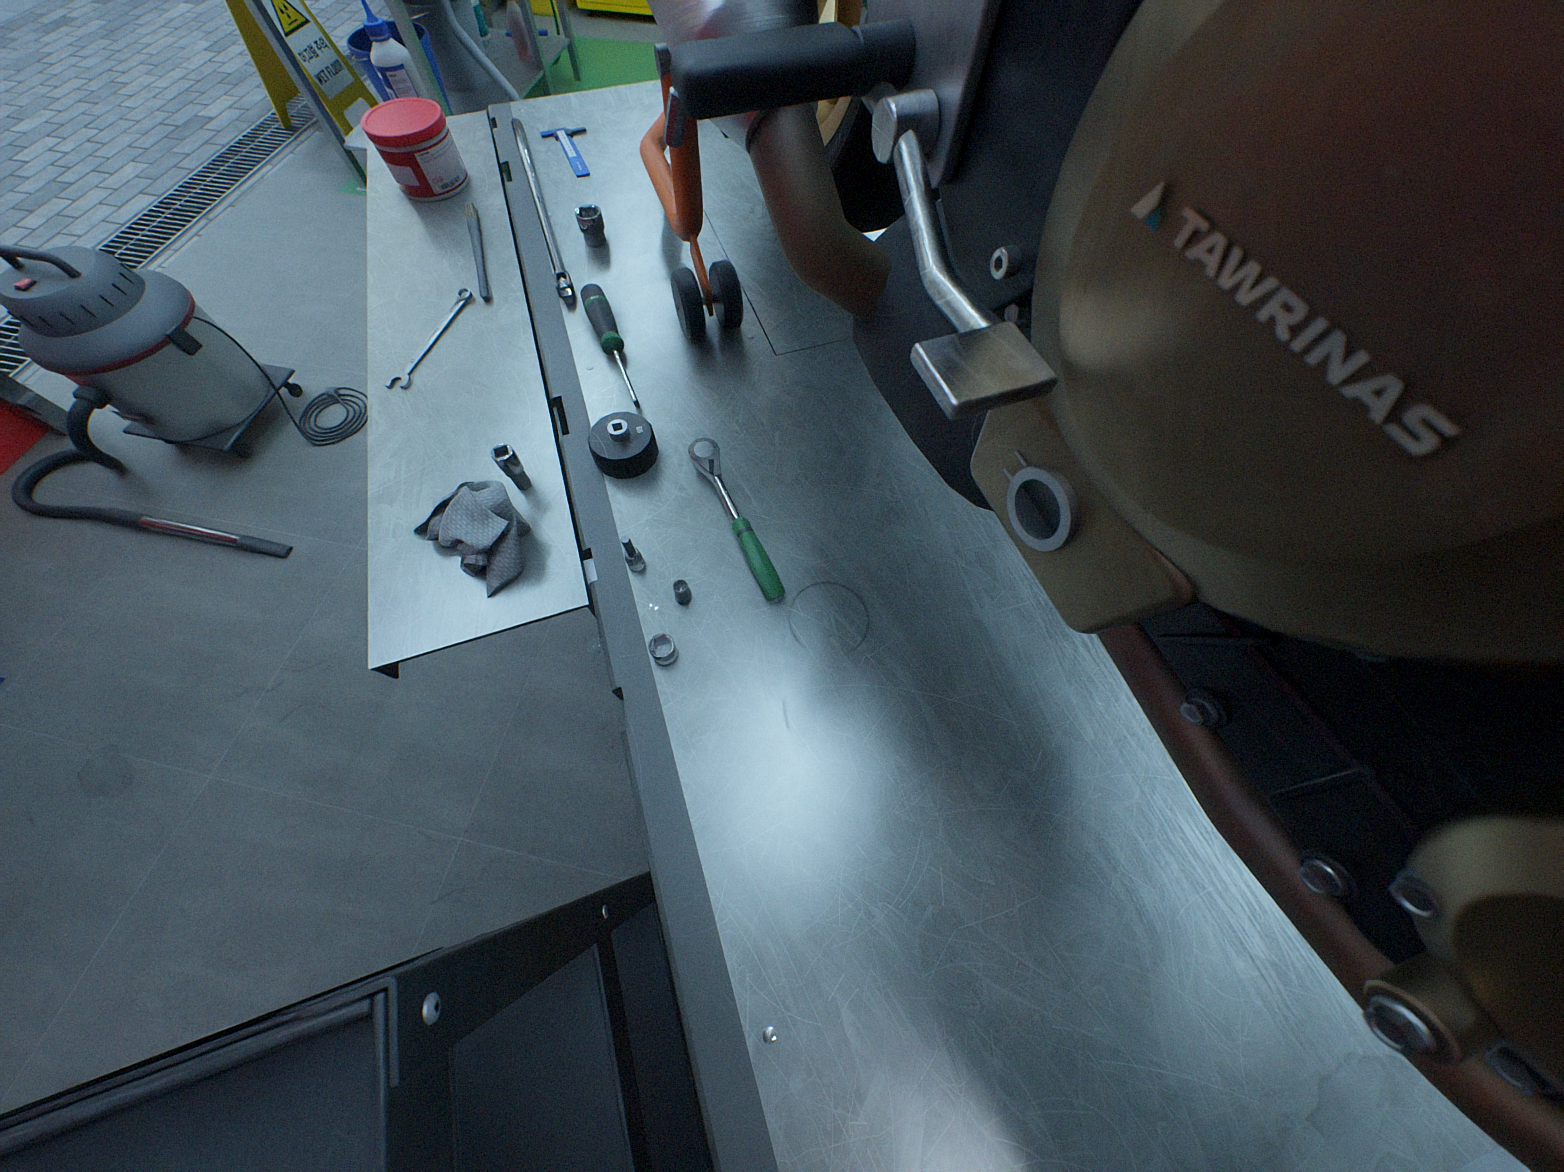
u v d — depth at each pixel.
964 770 0.423
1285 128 0.110
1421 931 0.154
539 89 2.538
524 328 0.655
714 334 0.652
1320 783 0.196
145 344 1.226
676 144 0.260
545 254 0.725
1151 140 0.136
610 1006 0.383
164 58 2.675
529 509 0.535
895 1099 0.334
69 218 2.054
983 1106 0.333
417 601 0.490
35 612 1.306
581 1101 0.384
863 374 0.622
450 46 2.064
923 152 0.257
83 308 1.156
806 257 0.353
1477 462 0.098
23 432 1.519
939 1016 0.353
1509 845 0.130
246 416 1.469
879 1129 0.328
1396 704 0.170
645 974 0.620
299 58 2.133
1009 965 0.365
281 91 2.295
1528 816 0.128
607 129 0.874
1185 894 0.385
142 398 1.299
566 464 0.563
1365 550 0.118
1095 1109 0.332
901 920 0.377
